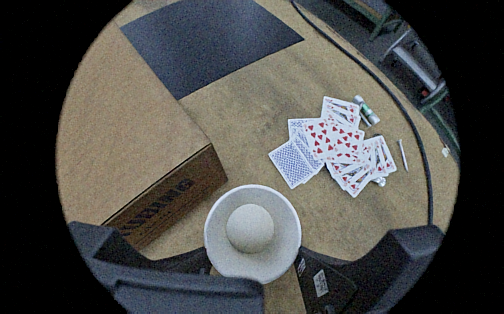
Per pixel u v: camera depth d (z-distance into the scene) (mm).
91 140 103
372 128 262
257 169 226
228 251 162
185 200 158
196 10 331
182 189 133
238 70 280
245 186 139
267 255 165
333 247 200
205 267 118
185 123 112
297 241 128
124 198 94
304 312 174
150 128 109
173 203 142
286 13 349
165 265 68
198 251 108
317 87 280
